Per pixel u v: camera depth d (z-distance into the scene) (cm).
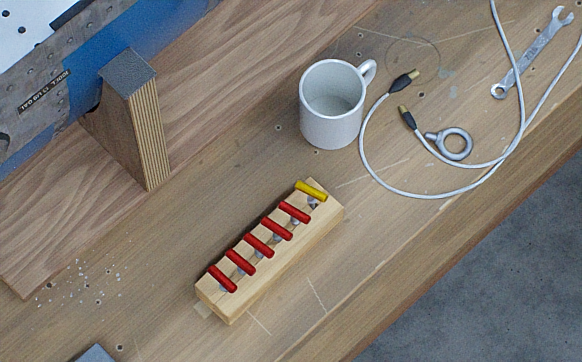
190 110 194.0
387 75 198.1
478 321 275.2
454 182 192.3
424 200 191.4
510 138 194.7
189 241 189.1
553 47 199.8
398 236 189.5
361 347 256.2
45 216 188.3
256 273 183.7
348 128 188.8
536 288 277.7
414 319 275.3
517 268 279.2
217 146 194.1
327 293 186.6
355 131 191.9
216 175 192.5
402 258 256.4
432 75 198.1
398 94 197.0
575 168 286.9
